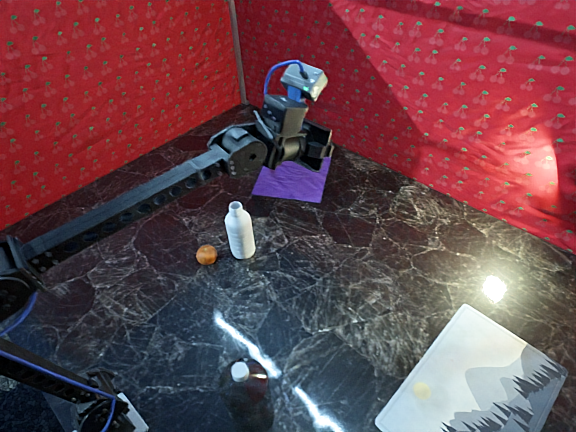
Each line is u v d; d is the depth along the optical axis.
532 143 1.076
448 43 1.083
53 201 1.410
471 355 0.953
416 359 0.952
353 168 1.504
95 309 1.082
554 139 1.031
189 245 1.243
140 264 1.193
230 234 1.116
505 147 1.135
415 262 1.166
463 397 0.883
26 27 1.107
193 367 0.955
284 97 0.662
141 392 0.915
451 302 1.064
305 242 1.237
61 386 0.693
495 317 1.027
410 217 1.303
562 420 0.844
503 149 1.143
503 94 1.057
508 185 1.195
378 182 1.439
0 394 1.777
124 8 1.284
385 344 0.982
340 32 1.307
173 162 1.568
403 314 1.042
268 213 1.338
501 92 1.058
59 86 1.245
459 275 1.127
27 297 0.488
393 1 1.124
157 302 1.093
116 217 0.537
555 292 1.076
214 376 0.937
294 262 1.180
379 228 1.271
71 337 1.023
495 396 0.883
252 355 0.972
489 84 1.068
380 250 1.204
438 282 1.112
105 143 1.458
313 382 0.919
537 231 1.213
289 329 1.020
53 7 1.133
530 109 1.031
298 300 1.083
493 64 1.033
